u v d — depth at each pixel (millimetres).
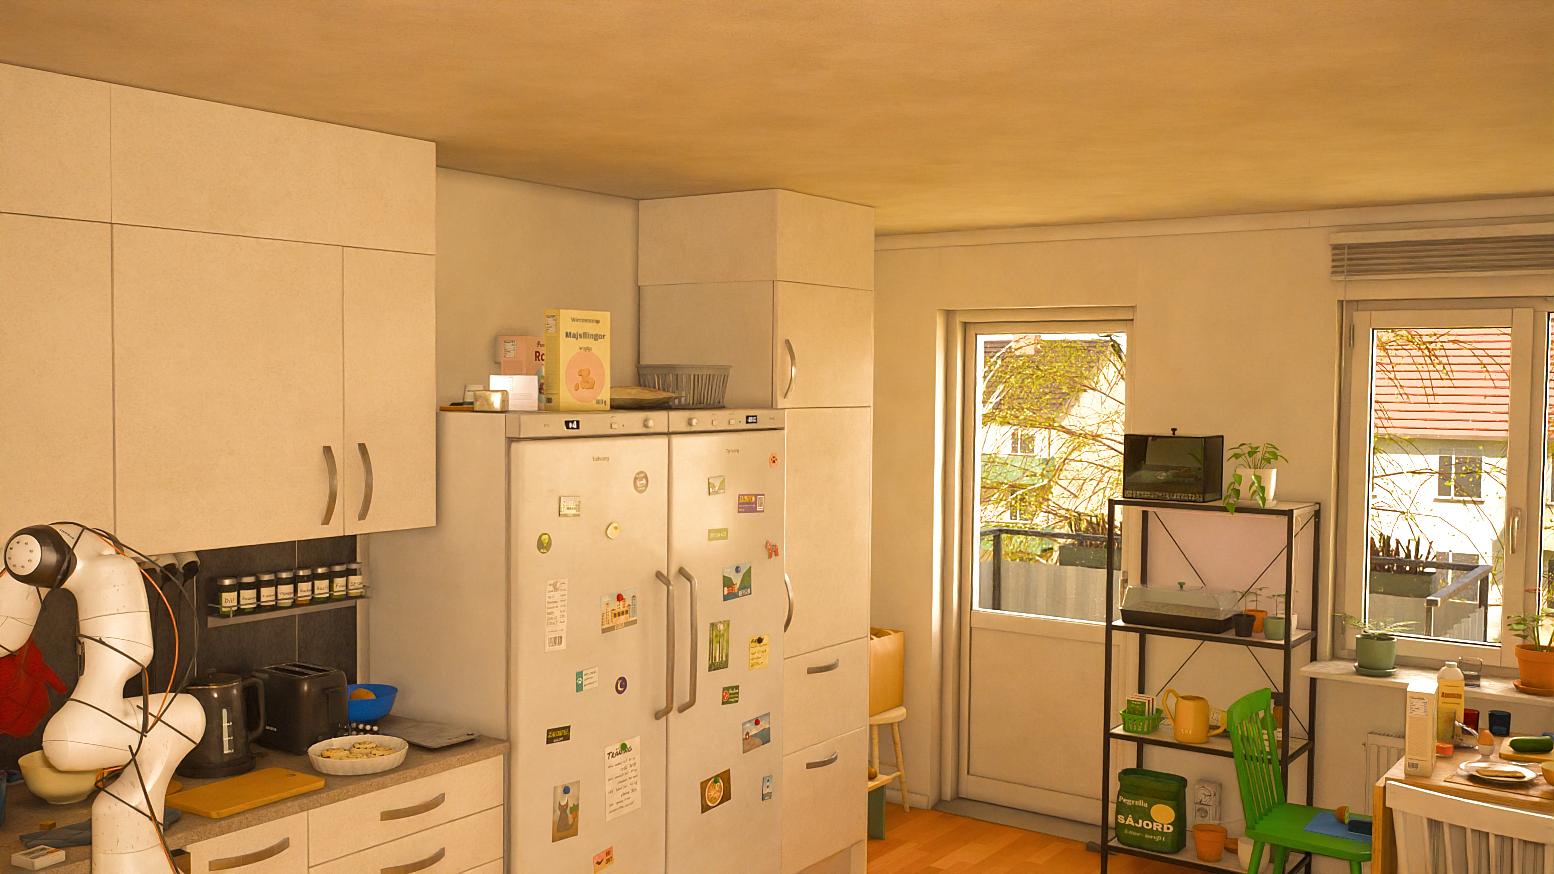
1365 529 5041
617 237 4842
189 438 3184
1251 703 4603
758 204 4621
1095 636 5736
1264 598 5178
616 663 3931
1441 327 4889
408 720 3848
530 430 3637
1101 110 3209
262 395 3334
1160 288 5371
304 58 2760
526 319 4503
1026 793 5937
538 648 3679
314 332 3447
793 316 4664
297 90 3073
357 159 3535
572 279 4669
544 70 2847
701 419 4215
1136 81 2895
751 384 4660
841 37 2547
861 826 5128
